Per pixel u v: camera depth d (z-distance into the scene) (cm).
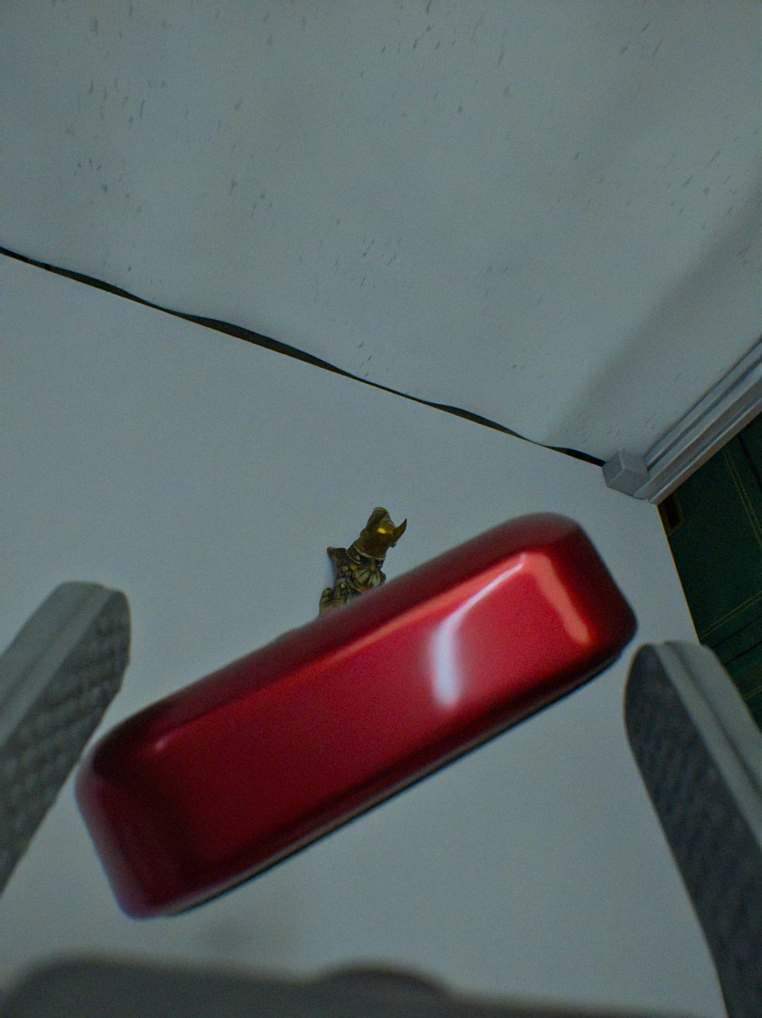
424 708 11.1
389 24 45.3
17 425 47.0
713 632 79.0
